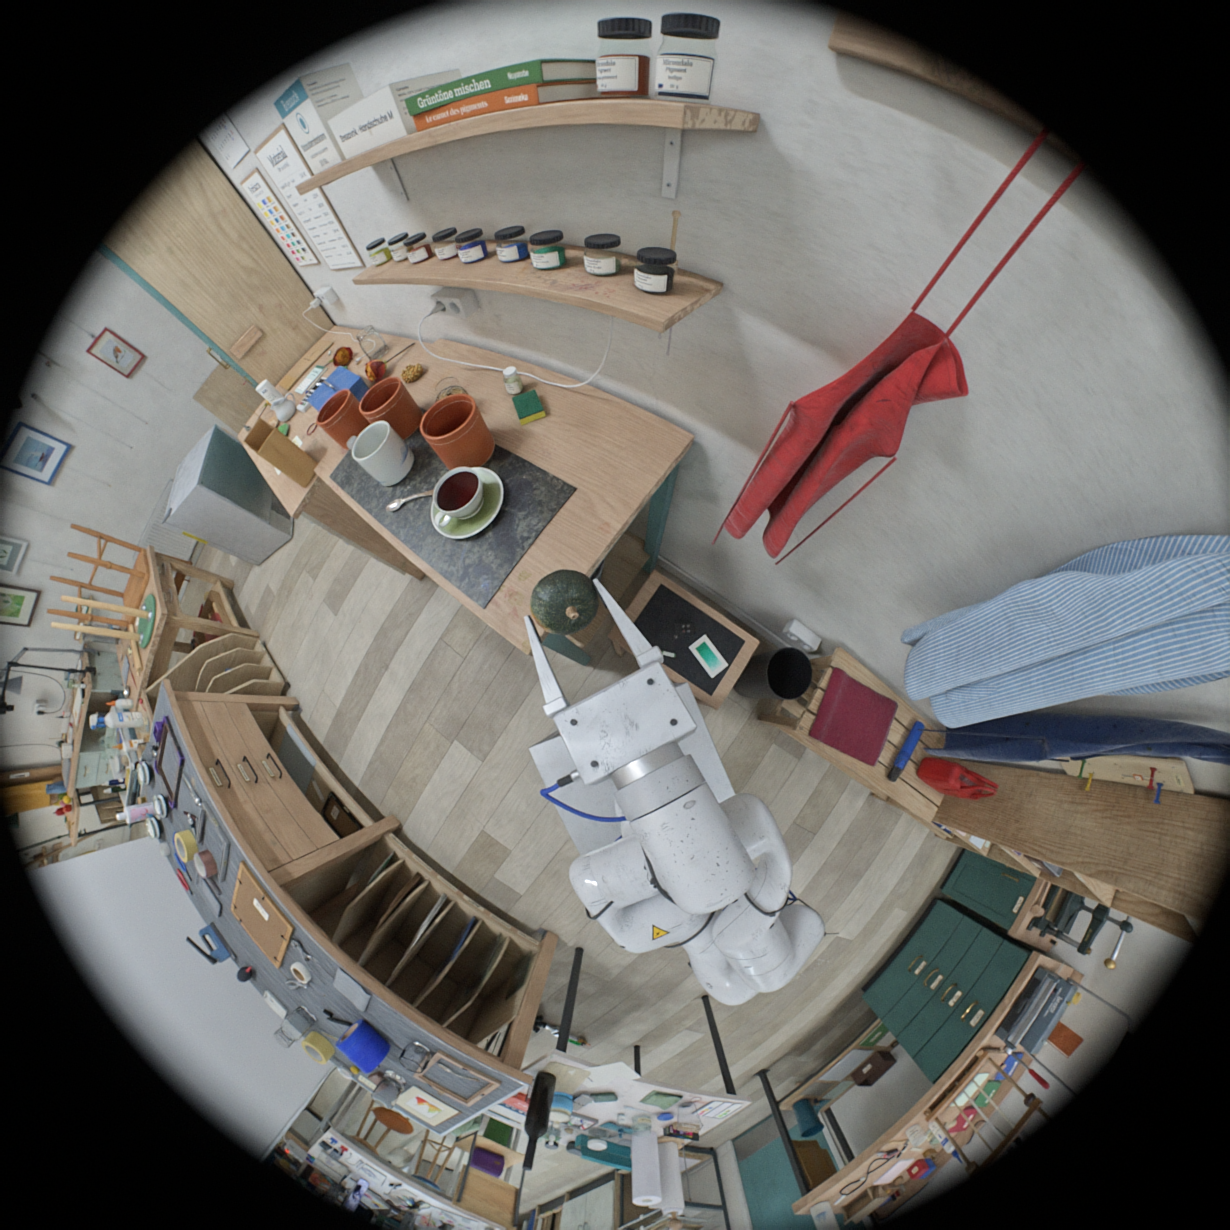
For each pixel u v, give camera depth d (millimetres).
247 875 481
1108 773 331
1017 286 104
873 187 116
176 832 475
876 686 1078
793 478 634
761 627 1467
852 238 181
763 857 334
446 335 782
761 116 98
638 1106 489
